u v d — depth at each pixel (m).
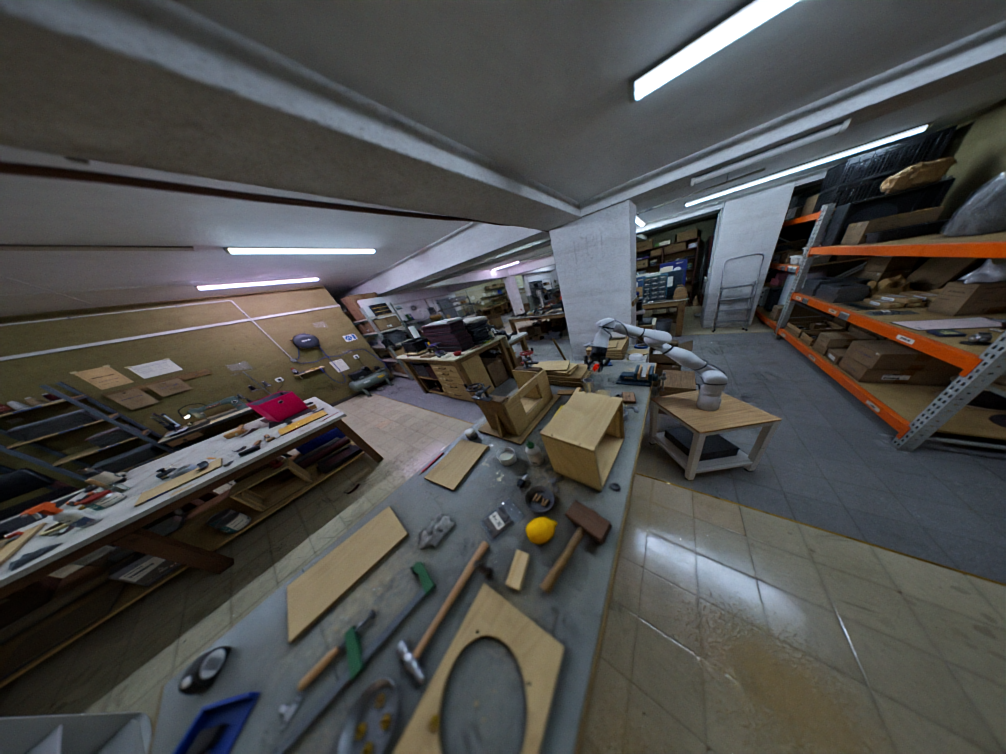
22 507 1.633
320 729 0.429
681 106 0.838
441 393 3.407
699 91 0.779
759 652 0.754
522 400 1.445
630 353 1.938
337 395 4.089
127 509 1.216
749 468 1.317
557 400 1.395
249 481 1.654
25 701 1.039
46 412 2.170
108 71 0.324
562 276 2.172
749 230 2.890
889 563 0.881
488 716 0.405
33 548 1.073
